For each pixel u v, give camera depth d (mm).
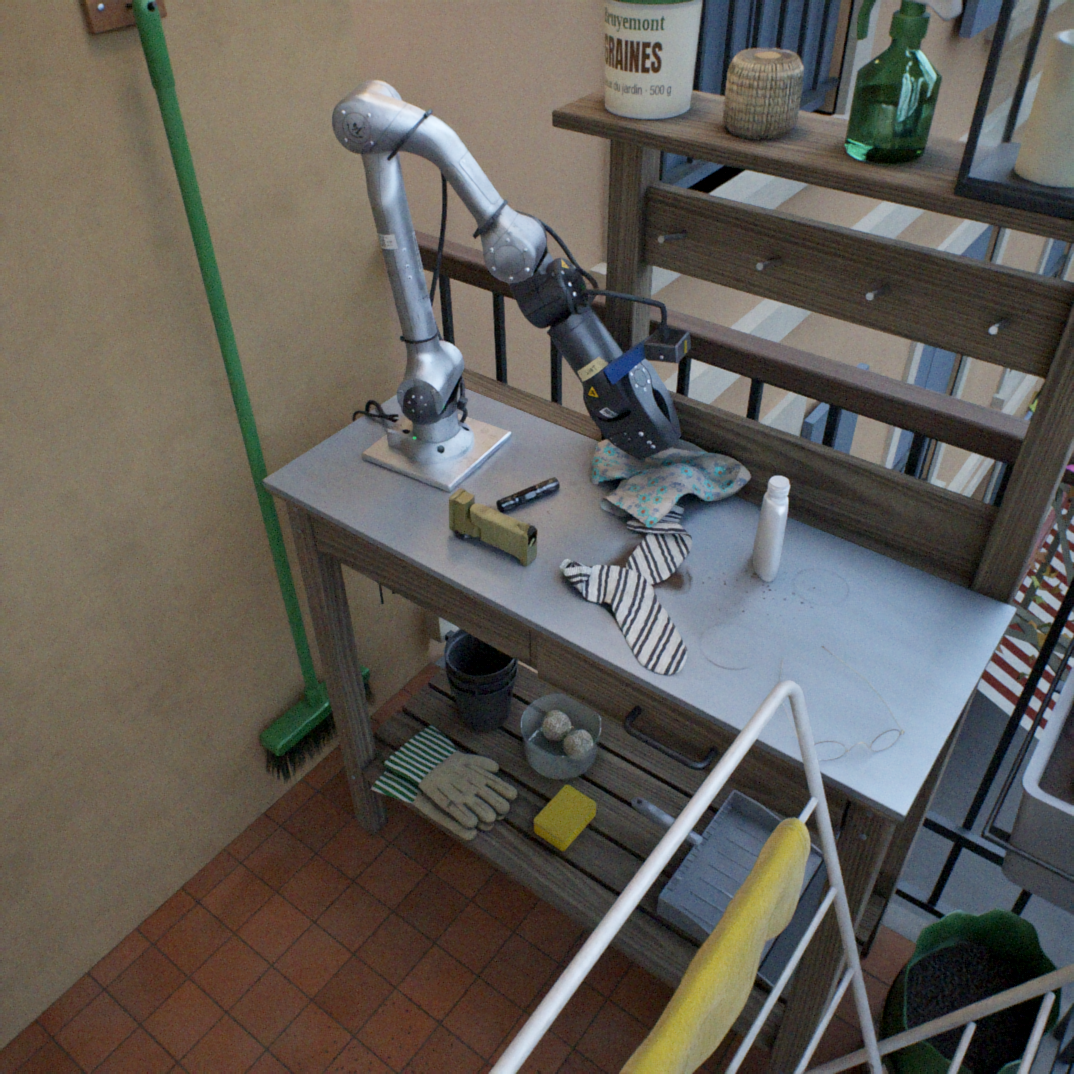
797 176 949
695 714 1072
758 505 1325
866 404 1238
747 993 845
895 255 1054
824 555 1245
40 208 1158
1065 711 940
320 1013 1663
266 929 1779
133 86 1193
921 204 892
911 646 1123
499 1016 1653
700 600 1188
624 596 1176
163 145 1253
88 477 1349
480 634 1302
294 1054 1613
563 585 1212
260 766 1903
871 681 1085
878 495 1226
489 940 1755
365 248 1607
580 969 655
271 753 1916
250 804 1923
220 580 1627
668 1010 767
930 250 1039
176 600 1565
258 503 1630
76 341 1259
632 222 1215
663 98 1033
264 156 1383
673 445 1283
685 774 1768
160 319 1346
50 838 1541
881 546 1257
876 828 1021
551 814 1670
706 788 761
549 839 1658
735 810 1705
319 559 1470
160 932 1779
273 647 1800
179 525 1512
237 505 1594
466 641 1836
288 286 1507
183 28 1216
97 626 1458
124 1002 1684
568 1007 1662
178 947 1757
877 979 1689
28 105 1104
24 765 1446
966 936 1521
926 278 1047
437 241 1588
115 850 1668
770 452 1292
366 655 2051
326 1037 1633
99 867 1652
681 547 1257
